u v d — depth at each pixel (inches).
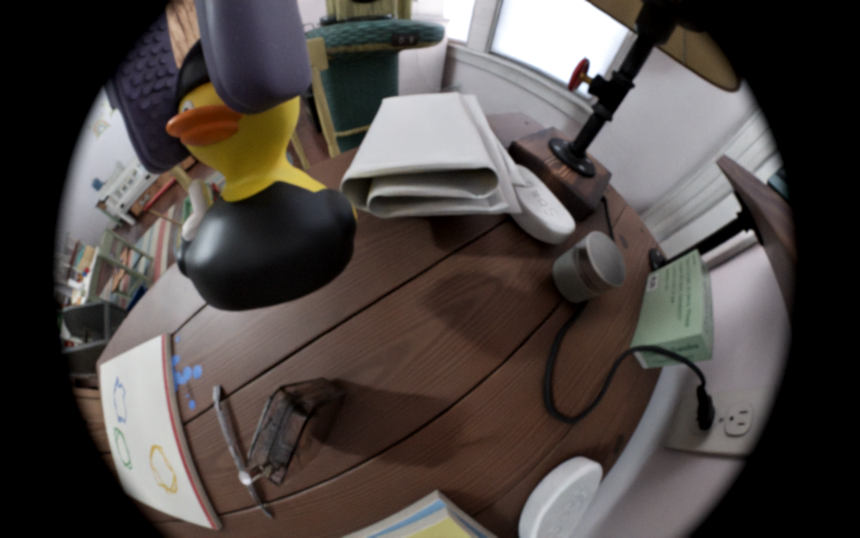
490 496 3.78
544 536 2.30
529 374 5.40
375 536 2.69
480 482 4.00
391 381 5.10
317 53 9.06
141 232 33.94
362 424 4.53
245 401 4.19
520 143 7.95
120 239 17.69
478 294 6.30
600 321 6.27
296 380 4.76
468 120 5.61
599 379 5.37
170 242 34.44
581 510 2.64
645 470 2.85
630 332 6.17
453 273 6.51
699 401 2.31
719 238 3.67
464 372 5.35
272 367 4.88
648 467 2.85
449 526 2.74
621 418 4.70
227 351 4.66
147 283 28.12
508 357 5.75
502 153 6.53
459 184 4.86
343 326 5.55
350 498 3.49
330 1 7.89
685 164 15.03
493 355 5.59
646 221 25.00
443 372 5.31
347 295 5.90
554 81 28.08
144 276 25.62
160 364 3.48
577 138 7.21
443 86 51.01
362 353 5.32
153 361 3.40
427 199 5.33
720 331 3.47
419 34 9.68
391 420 4.66
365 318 5.71
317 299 5.75
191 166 48.56
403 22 8.68
